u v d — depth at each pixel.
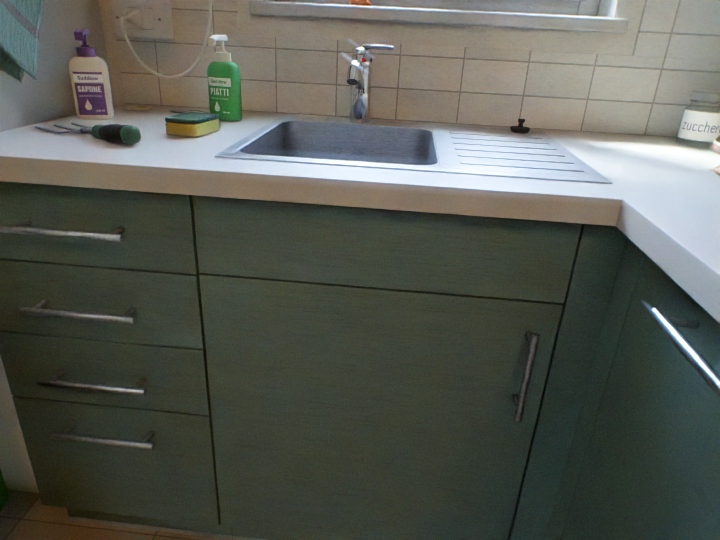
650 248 0.629
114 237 0.807
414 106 1.279
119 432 1.030
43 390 1.004
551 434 0.934
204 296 0.886
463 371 0.898
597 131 1.263
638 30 1.173
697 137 1.116
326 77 1.271
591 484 0.832
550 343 0.860
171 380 0.965
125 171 0.771
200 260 0.859
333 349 0.905
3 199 0.847
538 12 1.279
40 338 0.954
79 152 0.822
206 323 0.907
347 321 0.879
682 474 0.585
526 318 0.846
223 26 1.246
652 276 0.690
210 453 1.030
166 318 0.911
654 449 0.649
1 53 0.880
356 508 1.053
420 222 0.797
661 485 0.626
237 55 1.270
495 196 0.734
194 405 0.984
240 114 1.168
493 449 0.960
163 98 1.328
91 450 1.057
